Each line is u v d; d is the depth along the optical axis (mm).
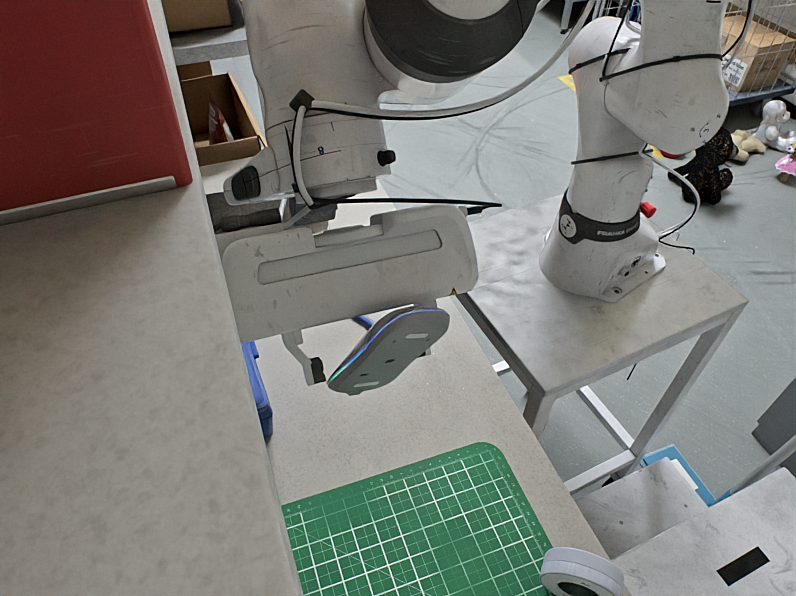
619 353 843
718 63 639
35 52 131
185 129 194
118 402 117
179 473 106
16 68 132
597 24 751
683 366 1071
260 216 410
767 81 2683
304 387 771
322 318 420
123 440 111
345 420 736
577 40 770
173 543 97
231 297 399
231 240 407
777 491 925
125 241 152
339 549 619
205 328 131
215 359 125
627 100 687
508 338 861
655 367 1729
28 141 144
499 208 2271
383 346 404
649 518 1147
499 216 1068
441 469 687
